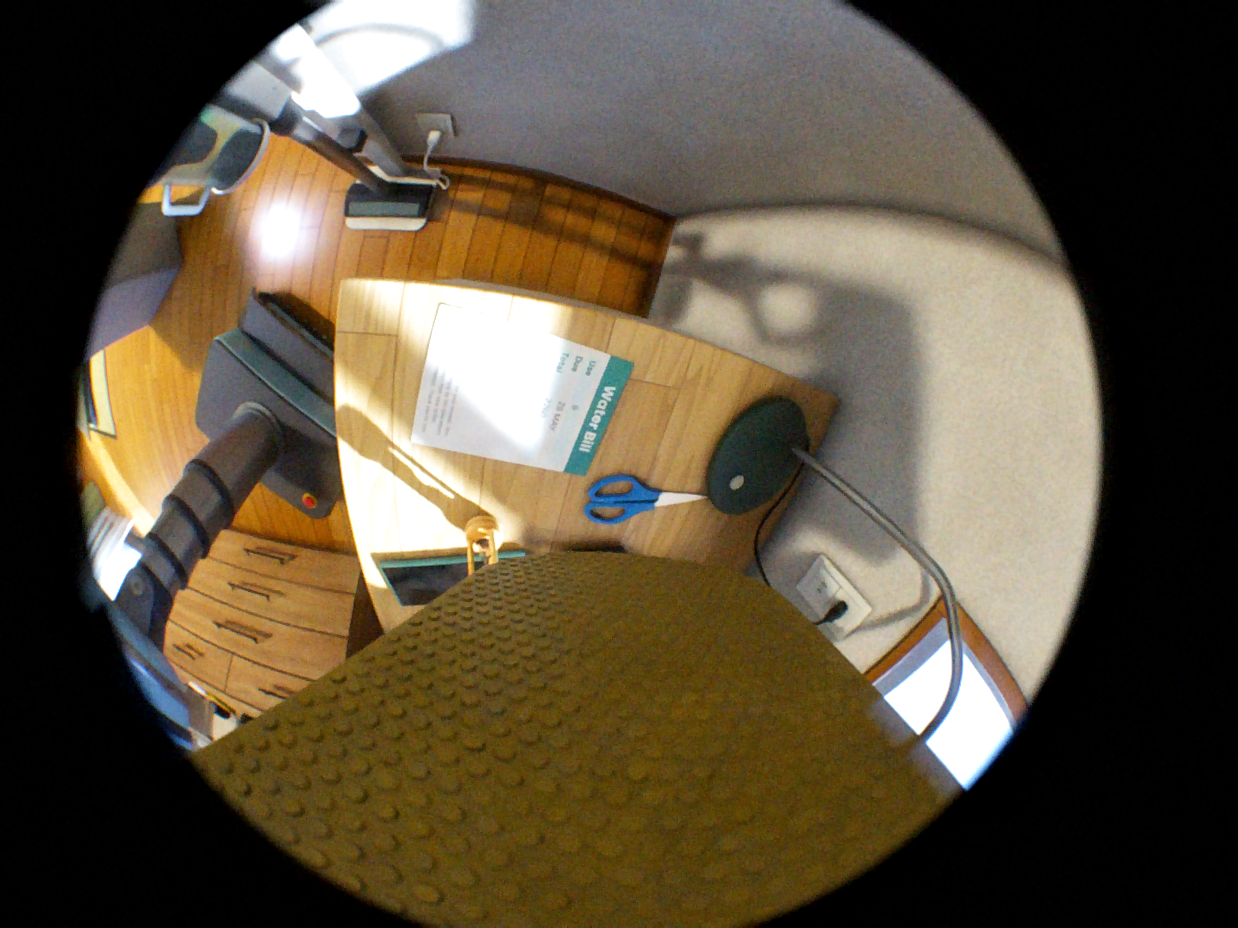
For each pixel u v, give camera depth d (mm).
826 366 392
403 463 234
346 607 791
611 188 671
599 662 52
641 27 110
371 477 230
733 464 319
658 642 61
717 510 375
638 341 245
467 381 221
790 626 61
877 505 302
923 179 127
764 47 88
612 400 262
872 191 227
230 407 460
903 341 268
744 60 120
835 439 376
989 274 117
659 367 261
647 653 55
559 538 319
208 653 307
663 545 375
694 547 399
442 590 298
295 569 800
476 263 746
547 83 241
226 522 345
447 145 466
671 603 81
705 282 663
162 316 307
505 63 189
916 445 255
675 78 190
